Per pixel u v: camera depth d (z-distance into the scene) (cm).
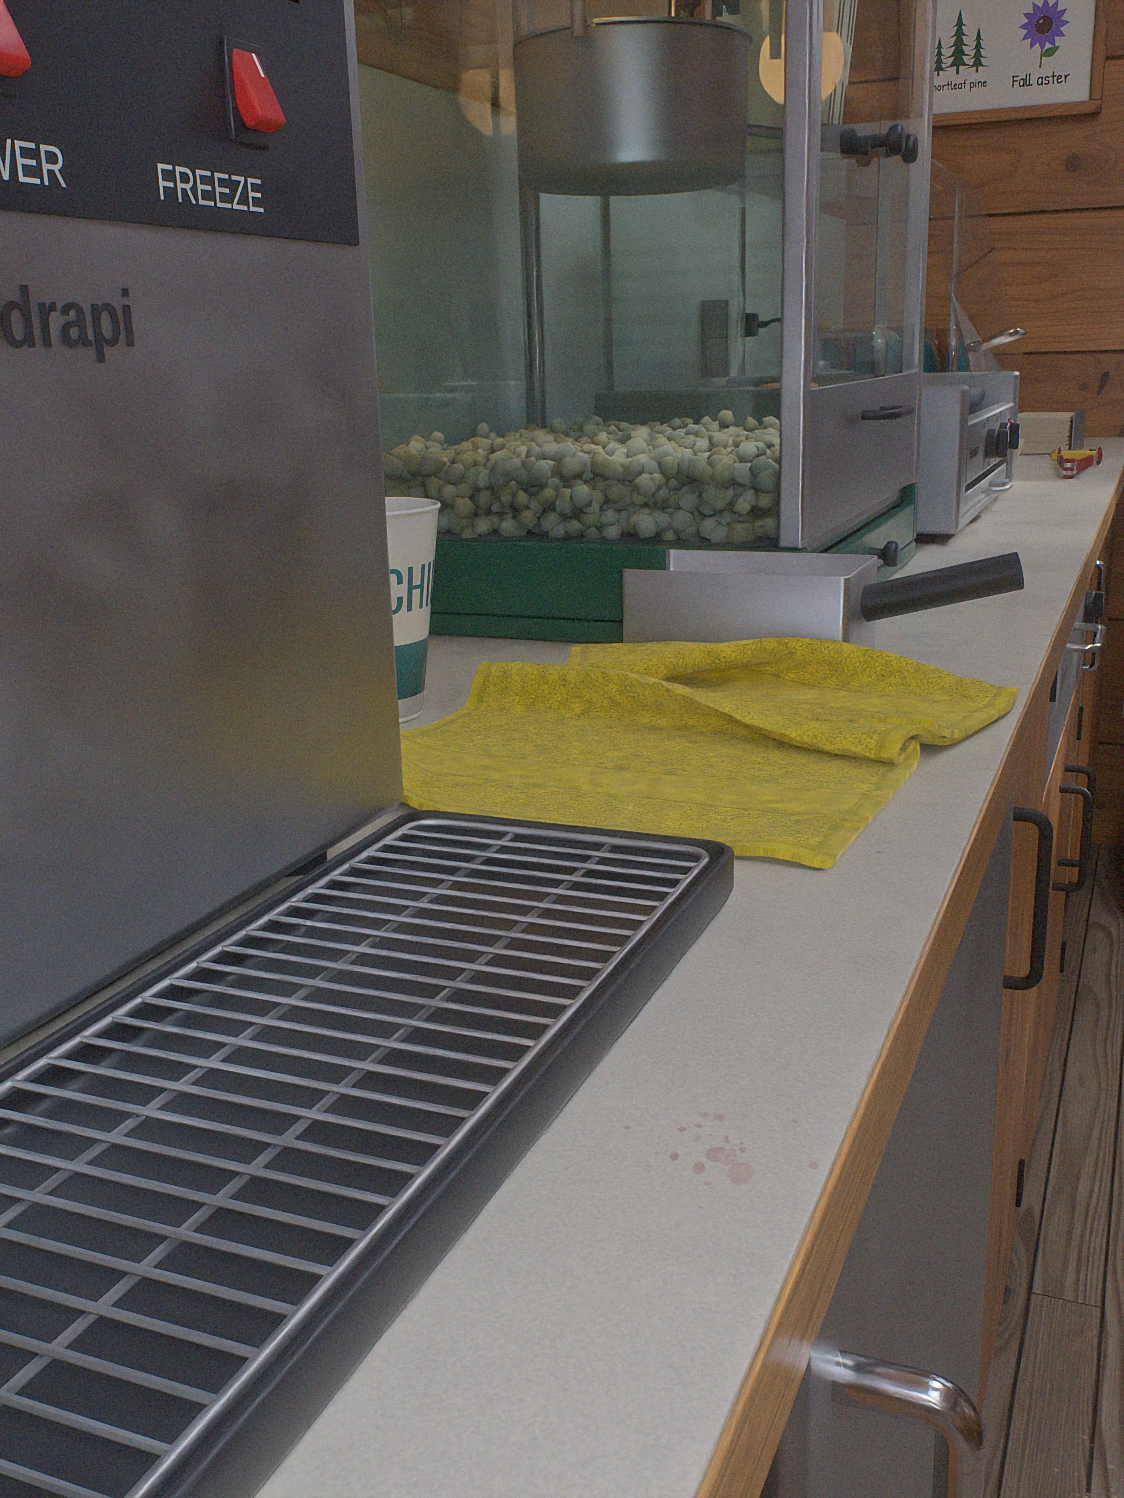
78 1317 32.4
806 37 88.8
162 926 47.3
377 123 127.5
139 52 42.7
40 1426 29.1
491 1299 33.2
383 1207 36.2
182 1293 33.1
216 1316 32.3
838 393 105.0
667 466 102.5
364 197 55.3
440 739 79.4
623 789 69.6
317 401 53.3
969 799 67.9
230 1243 32.0
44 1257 34.6
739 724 78.4
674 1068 43.5
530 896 56.4
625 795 68.6
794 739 74.0
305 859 55.3
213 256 46.9
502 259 153.0
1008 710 82.9
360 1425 29.4
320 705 55.2
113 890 44.9
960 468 147.0
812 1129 39.9
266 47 48.4
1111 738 311.9
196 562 47.4
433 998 47.8
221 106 46.5
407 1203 33.6
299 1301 32.7
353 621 57.0
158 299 44.6
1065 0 276.8
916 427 137.9
